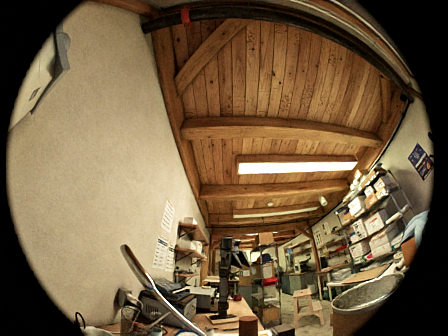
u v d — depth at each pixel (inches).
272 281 63.93
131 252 6.81
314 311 33.43
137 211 25.67
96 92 12.97
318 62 33.04
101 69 12.34
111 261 14.33
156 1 13.00
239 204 113.29
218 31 27.77
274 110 52.30
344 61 28.38
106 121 16.63
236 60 38.28
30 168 3.89
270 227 147.74
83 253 9.41
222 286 26.39
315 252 113.49
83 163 12.43
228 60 38.41
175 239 45.97
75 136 10.65
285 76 40.67
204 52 33.31
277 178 86.35
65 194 8.92
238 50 35.36
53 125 6.76
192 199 77.07
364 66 25.23
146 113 29.59
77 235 9.47
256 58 37.04
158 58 28.32
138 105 25.64
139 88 24.74
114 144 19.31
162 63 29.77
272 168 71.12
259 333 11.45
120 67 16.65
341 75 33.62
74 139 10.53
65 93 7.39
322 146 64.22
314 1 8.56
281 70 39.14
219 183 91.22
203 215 103.91
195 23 27.54
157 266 29.09
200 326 15.50
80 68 8.27
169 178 45.66
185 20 17.92
